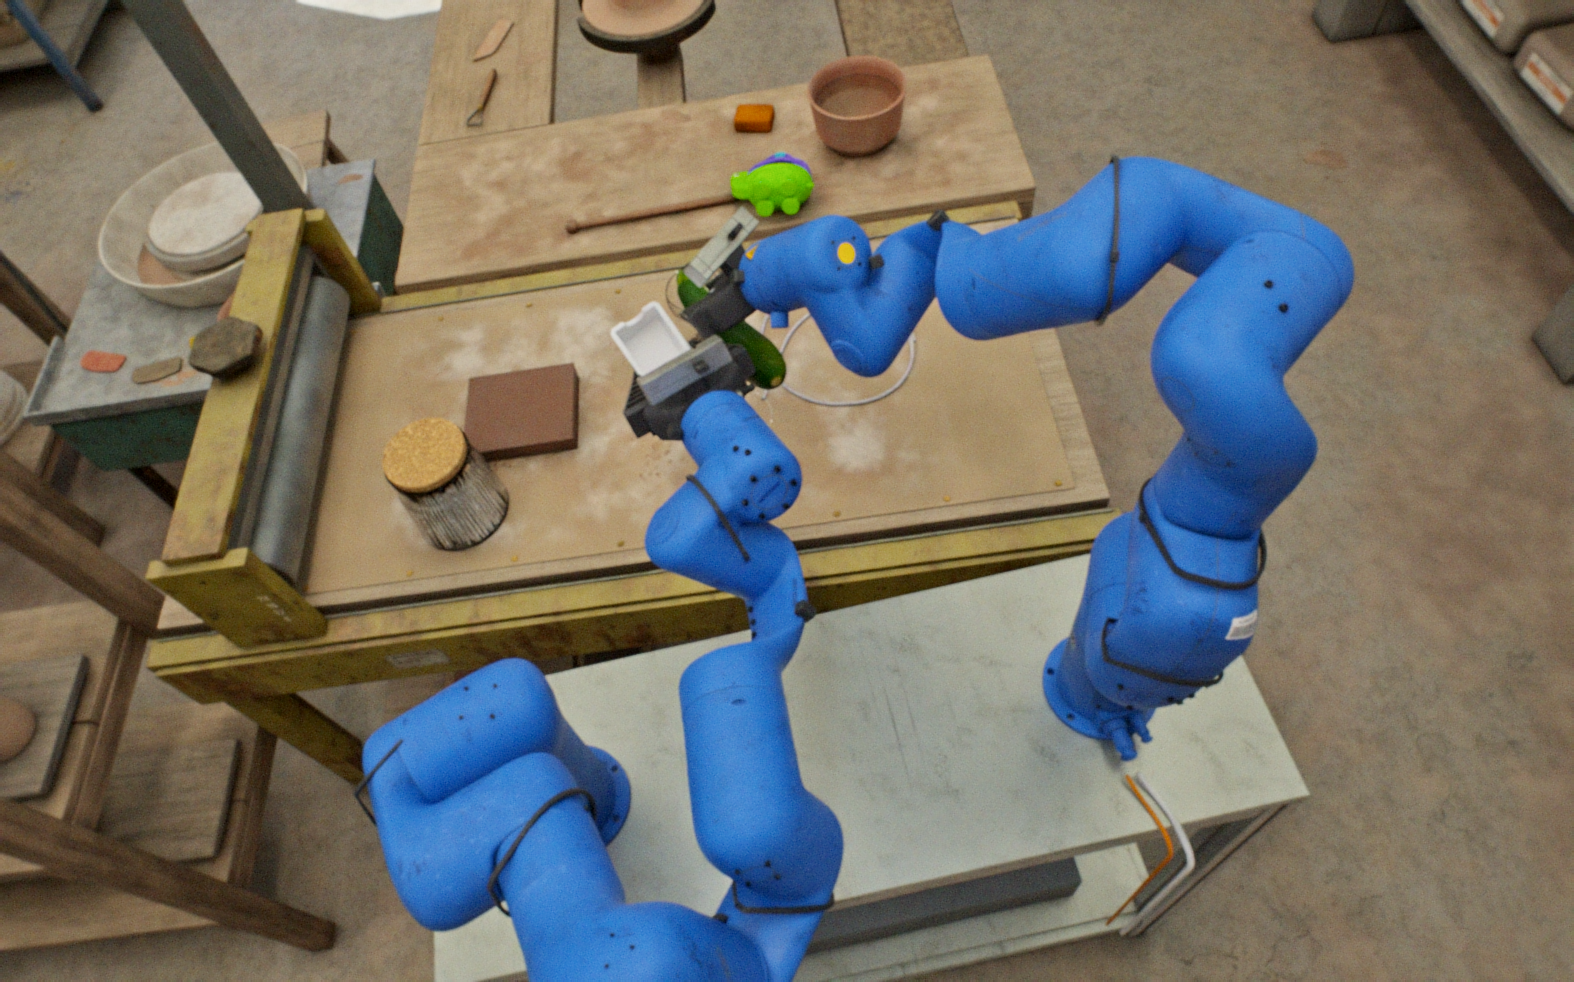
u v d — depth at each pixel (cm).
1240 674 112.2
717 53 328.3
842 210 169.2
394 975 185.5
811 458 137.7
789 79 316.2
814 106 168.5
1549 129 224.8
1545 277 239.5
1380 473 216.7
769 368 108.3
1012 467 133.0
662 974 64.8
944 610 120.7
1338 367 232.7
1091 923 163.7
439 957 106.2
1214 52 298.6
